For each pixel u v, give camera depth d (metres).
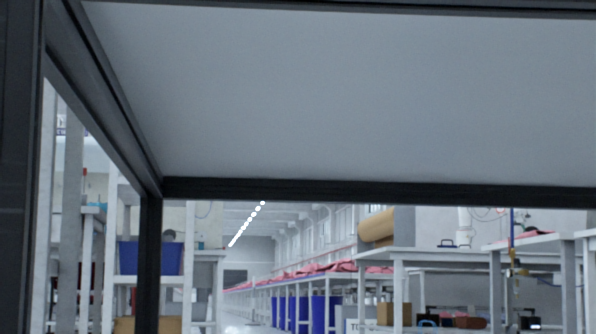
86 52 1.006
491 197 2.384
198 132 1.703
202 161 2.060
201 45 1.119
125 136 1.438
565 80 1.268
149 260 2.301
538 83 1.287
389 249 7.468
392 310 8.568
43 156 1.438
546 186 2.387
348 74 1.249
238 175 2.283
